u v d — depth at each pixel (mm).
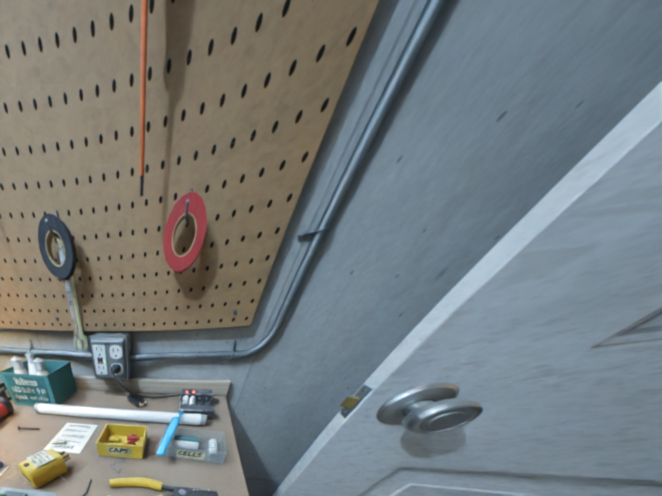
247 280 420
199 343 518
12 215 452
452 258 395
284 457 671
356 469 499
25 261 488
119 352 516
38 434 459
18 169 417
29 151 403
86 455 393
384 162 356
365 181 365
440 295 418
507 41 321
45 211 435
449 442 432
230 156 356
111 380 614
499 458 438
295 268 417
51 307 529
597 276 309
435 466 464
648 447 404
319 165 362
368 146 343
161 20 326
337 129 348
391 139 348
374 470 492
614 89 333
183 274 433
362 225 384
